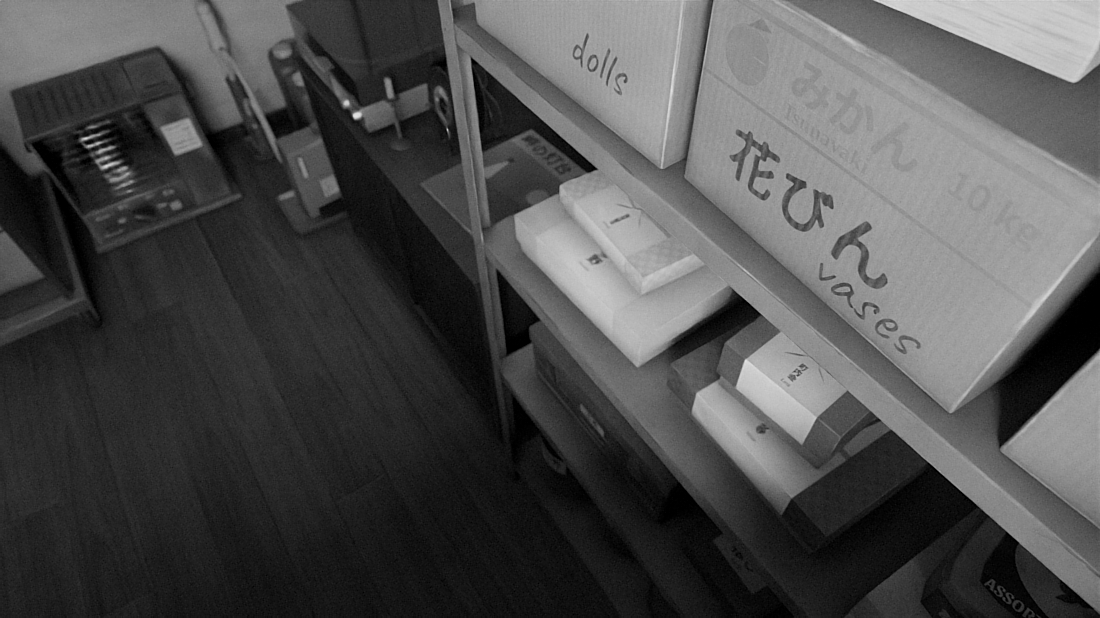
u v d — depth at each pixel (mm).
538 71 827
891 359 551
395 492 1950
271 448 2046
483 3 863
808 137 530
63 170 2492
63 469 2017
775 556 867
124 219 2563
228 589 1789
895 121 457
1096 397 421
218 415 2122
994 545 701
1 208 2083
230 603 1767
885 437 886
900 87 443
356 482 1972
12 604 1776
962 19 450
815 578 849
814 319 584
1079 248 387
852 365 556
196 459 2028
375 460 2014
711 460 952
